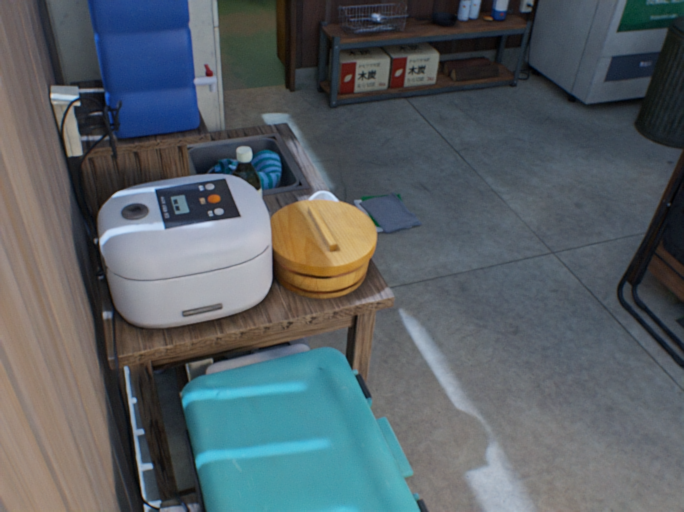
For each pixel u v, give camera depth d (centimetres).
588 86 369.3
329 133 345.9
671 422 208.5
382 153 332.4
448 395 212.8
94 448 90.7
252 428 108.2
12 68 81.1
